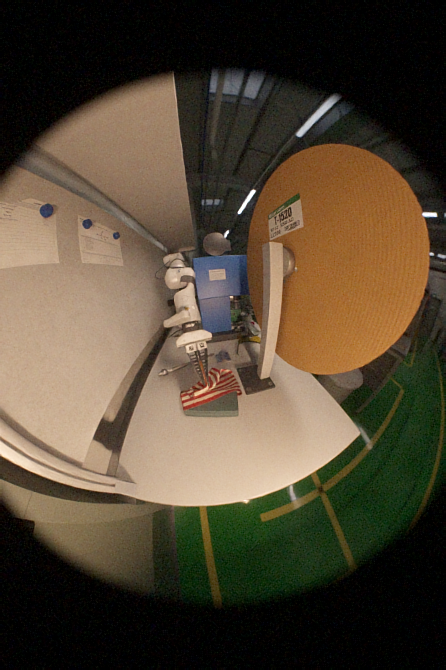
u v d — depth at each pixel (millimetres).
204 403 329
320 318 193
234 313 787
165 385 454
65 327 128
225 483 156
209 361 579
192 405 323
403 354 263
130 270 385
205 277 560
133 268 407
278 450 208
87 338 190
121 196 163
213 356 613
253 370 479
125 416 409
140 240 435
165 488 137
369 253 63
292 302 273
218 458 214
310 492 296
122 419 390
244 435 264
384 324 69
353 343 125
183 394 359
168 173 142
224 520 252
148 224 424
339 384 644
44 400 57
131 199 200
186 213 416
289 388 378
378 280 64
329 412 252
